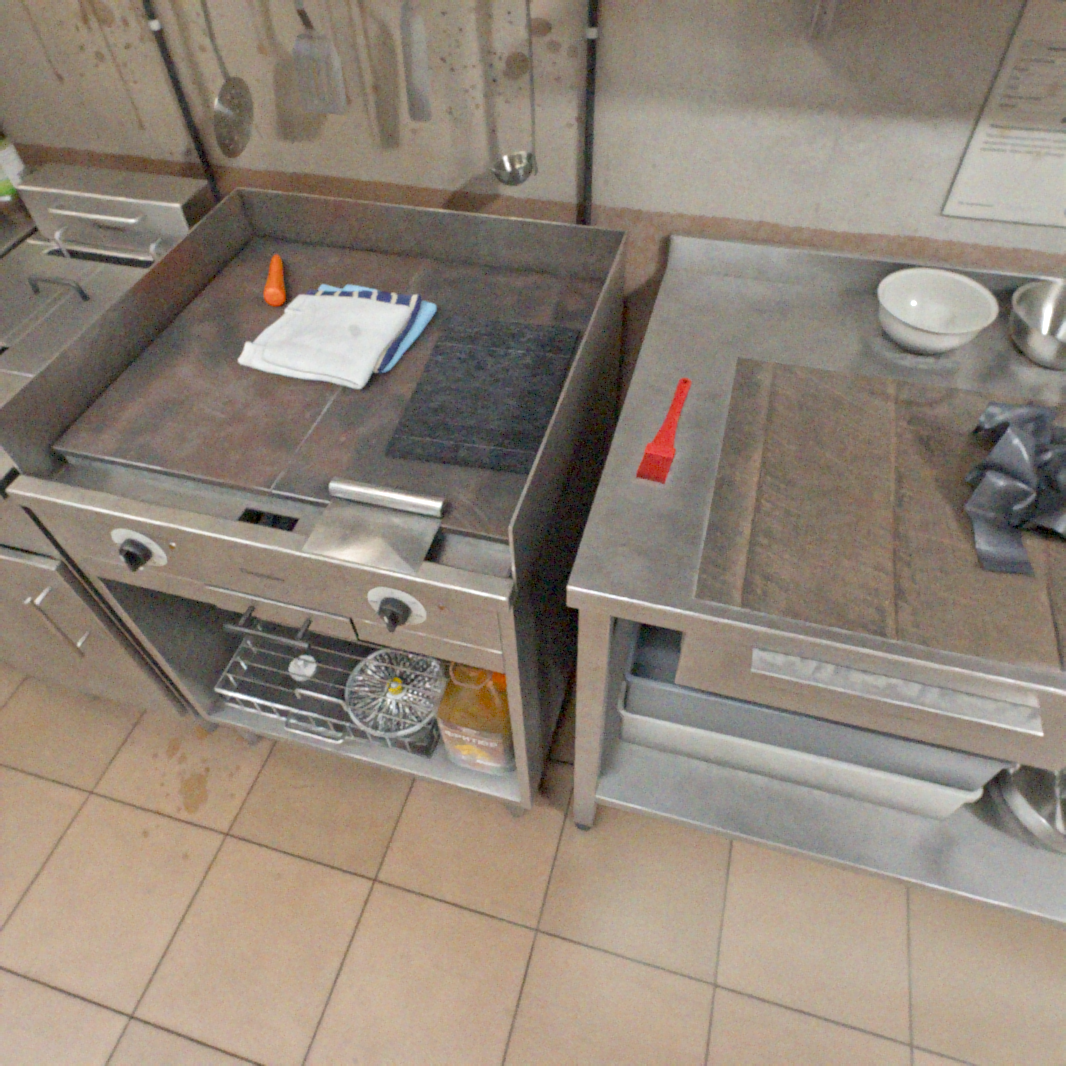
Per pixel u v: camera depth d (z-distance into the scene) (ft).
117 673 4.658
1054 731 2.738
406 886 4.826
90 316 4.082
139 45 4.134
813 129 3.526
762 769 4.452
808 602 2.759
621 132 3.775
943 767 3.897
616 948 4.560
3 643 4.840
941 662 2.593
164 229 4.340
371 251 4.438
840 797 4.434
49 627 3.948
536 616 3.487
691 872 4.819
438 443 3.353
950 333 3.384
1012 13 3.016
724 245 4.006
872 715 2.990
